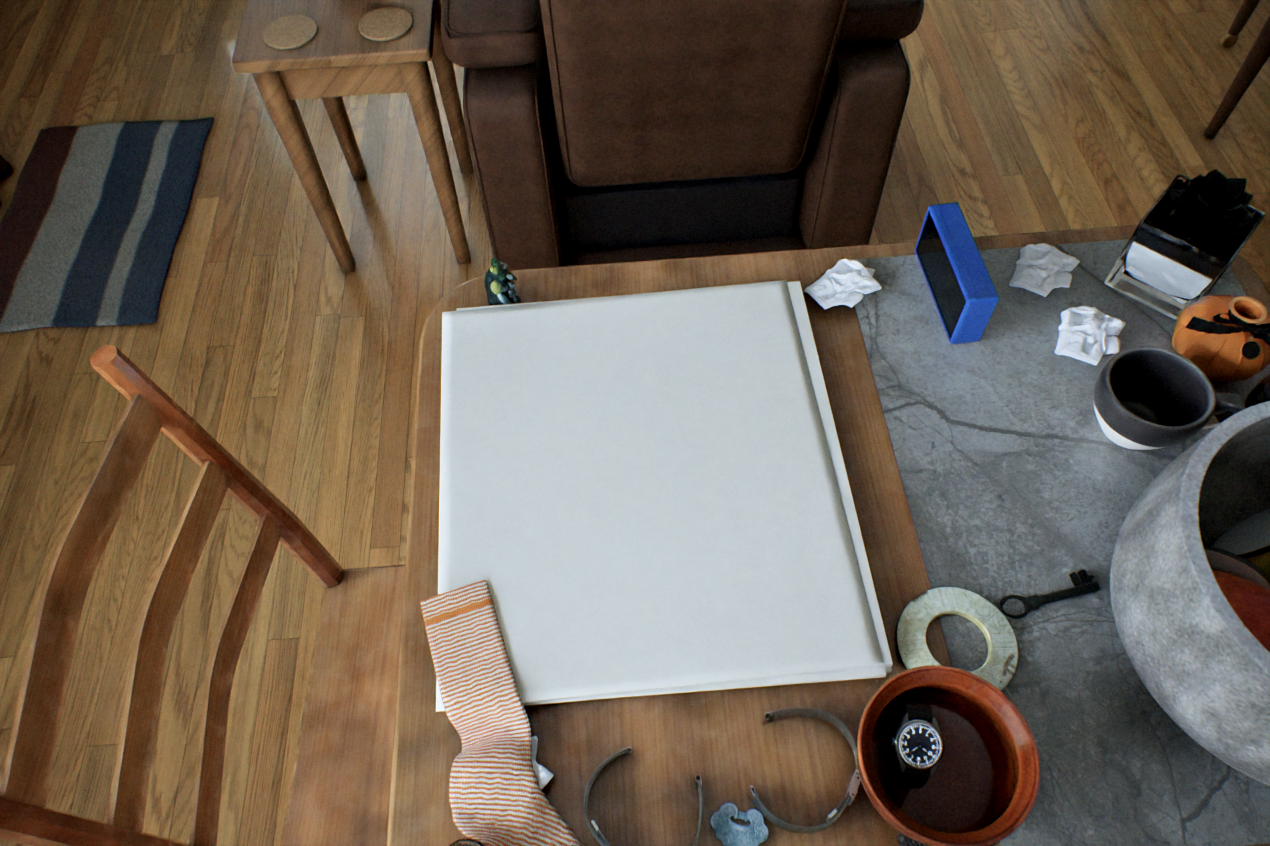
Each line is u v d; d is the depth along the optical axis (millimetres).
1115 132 2353
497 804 769
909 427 986
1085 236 1133
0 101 2526
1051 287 1065
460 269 2148
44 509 1824
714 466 937
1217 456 835
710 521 903
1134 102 2415
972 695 758
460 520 910
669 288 1102
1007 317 1064
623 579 872
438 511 945
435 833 777
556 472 938
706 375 1000
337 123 2168
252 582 1030
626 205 1963
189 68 2587
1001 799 754
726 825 770
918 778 737
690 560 881
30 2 2782
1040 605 867
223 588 1723
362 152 2378
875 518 929
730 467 936
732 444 951
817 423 963
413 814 786
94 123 2466
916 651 842
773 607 853
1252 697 674
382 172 2335
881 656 825
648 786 794
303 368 2000
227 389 1974
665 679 819
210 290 2130
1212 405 901
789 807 782
